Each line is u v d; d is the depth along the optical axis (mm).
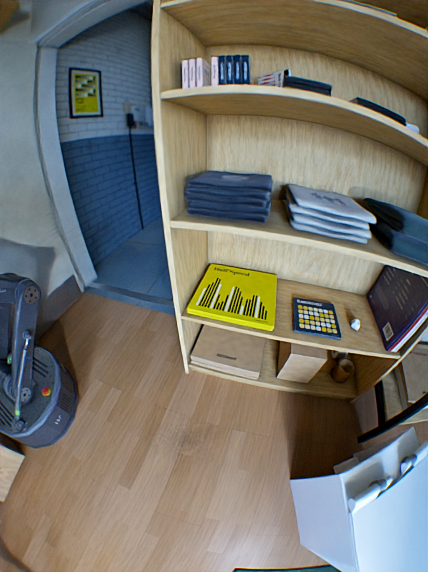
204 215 515
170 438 771
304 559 213
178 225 516
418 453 228
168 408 885
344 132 464
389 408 574
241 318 695
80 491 511
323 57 294
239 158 651
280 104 335
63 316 1355
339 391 798
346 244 418
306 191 534
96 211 1738
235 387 968
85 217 1627
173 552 330
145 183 2388
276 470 633
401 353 532
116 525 411
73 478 555
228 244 893
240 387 967
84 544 266
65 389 749
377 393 670
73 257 1426
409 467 229
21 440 506
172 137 419
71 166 1308
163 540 382
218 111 499
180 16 183
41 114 733
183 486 601
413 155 333
